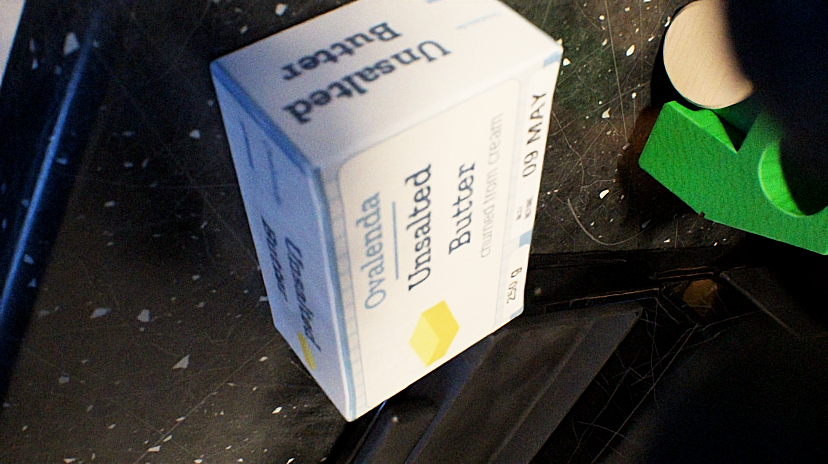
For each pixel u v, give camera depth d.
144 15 0.153
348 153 0.151
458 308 0.217
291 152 0.151
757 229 0.265
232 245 0.209
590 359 0.359
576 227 0.326
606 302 0.312
